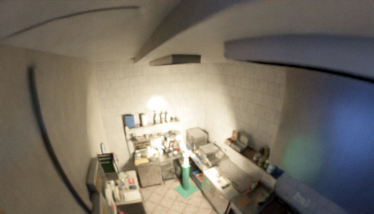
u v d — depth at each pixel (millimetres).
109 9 335
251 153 2063
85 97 1568
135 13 435
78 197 684
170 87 3075
